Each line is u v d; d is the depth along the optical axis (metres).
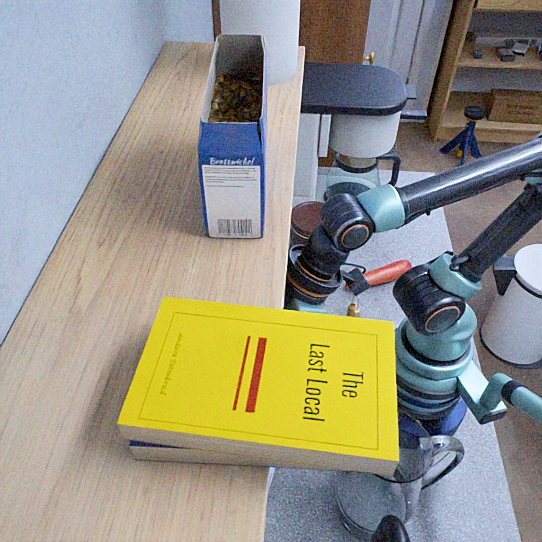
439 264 0.675
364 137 1.066
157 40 0.816
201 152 0.448
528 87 3.362
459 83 3.382
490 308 2.104
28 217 0.464
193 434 0.327
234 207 0.488
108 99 0.631
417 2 2.867
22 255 0.458
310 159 1.095
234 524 0.330
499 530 0.781
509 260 1.886
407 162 3.055
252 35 0.554
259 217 0.498
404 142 3.205
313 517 0.793
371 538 0.679
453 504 0.807
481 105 3.288
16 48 0.428
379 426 0.330
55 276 0.481
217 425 0.330
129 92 0.704
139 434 0.338
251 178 0.464
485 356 2.099
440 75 3.137
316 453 0.322
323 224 0.552
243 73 0.588
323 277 0.568
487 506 0.805
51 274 0.483
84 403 0.390
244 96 0.565
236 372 0.358
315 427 0.330
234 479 0.351
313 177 1.130
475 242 0.661
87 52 0.564
